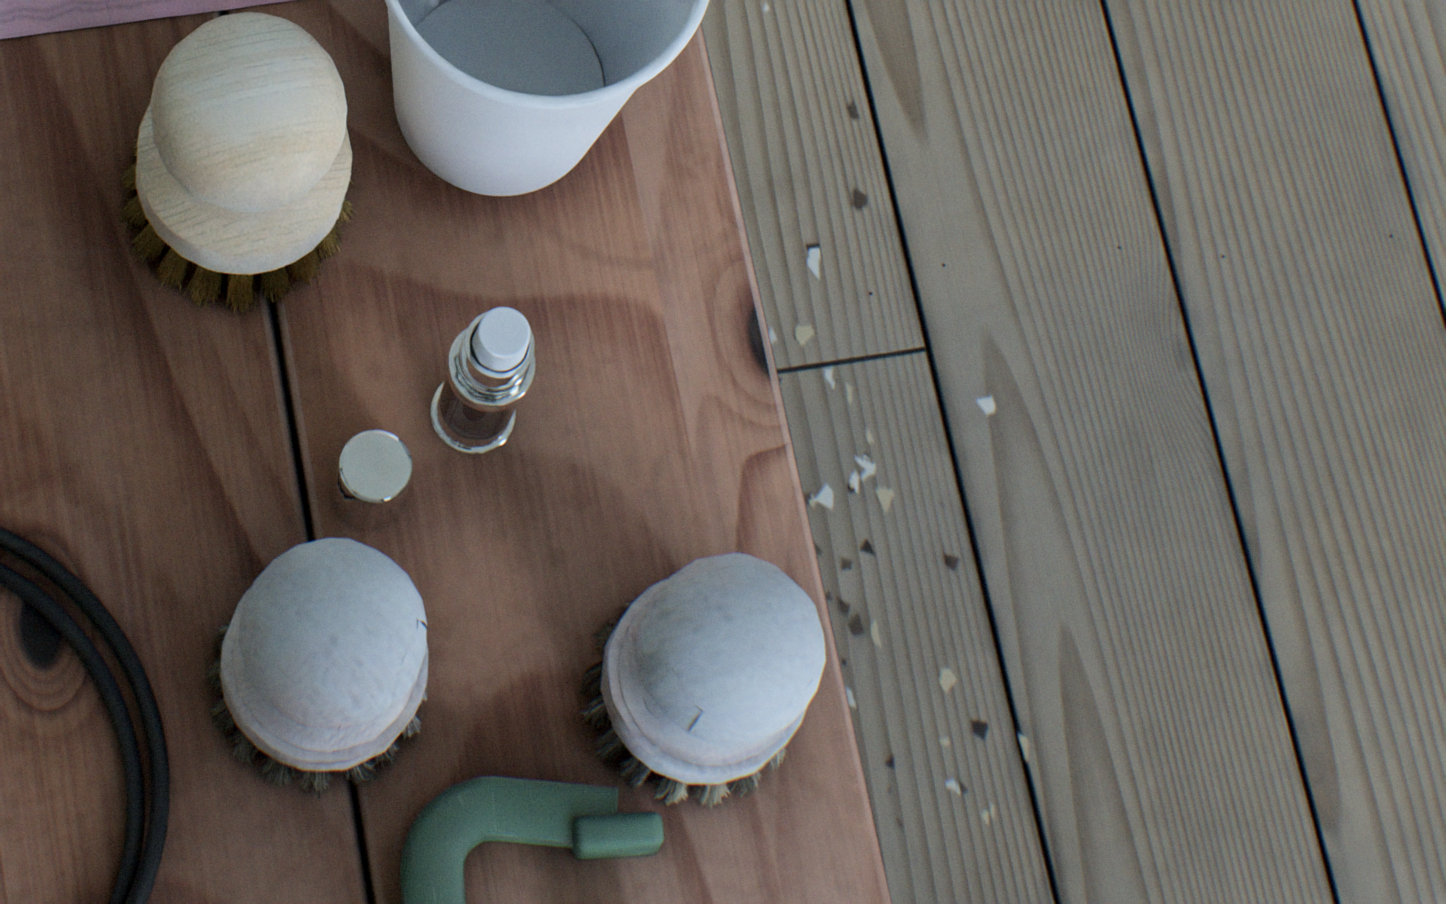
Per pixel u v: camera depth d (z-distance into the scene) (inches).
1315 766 72.33
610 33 39.54
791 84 76.91
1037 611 73.07
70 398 38.57
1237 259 76.19
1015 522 73.72
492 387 36.41
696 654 34.46
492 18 40.20
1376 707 72.88
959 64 77.34
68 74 39.92
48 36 40.07
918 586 73.10
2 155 39.52
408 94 37.91
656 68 35.37
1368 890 71.50
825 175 76.21
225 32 36.32
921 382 74.69
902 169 76.36
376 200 39.65
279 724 35.87
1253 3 78.41
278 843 37.02
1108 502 74.03
